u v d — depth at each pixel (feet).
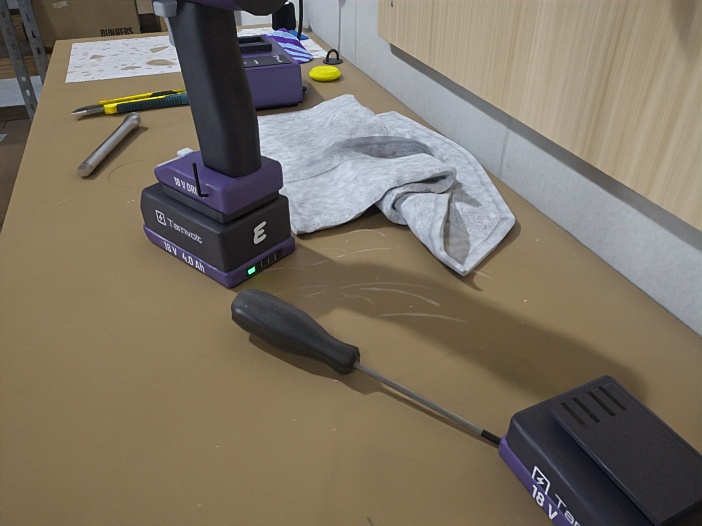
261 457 1.039
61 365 1.232
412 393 1.118
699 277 1.285
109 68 3.062
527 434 0.944
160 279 1.490
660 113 1.226
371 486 0.990
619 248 1.504
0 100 11.360
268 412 1.125
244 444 1.062
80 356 1.255
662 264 1.378
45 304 1.405
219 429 1.091
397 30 2.390
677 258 1.332
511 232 1.682
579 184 1.601
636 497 0.811
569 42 1.444
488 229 1.636
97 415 1.119
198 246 1.458
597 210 1.554
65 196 1.869
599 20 1.336
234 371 1.217
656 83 1.221
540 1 1.516
